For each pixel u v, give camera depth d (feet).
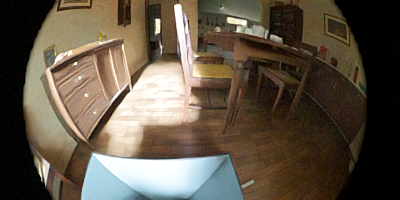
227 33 1.533
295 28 4.251
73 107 1.495
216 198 0.919
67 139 1.635
